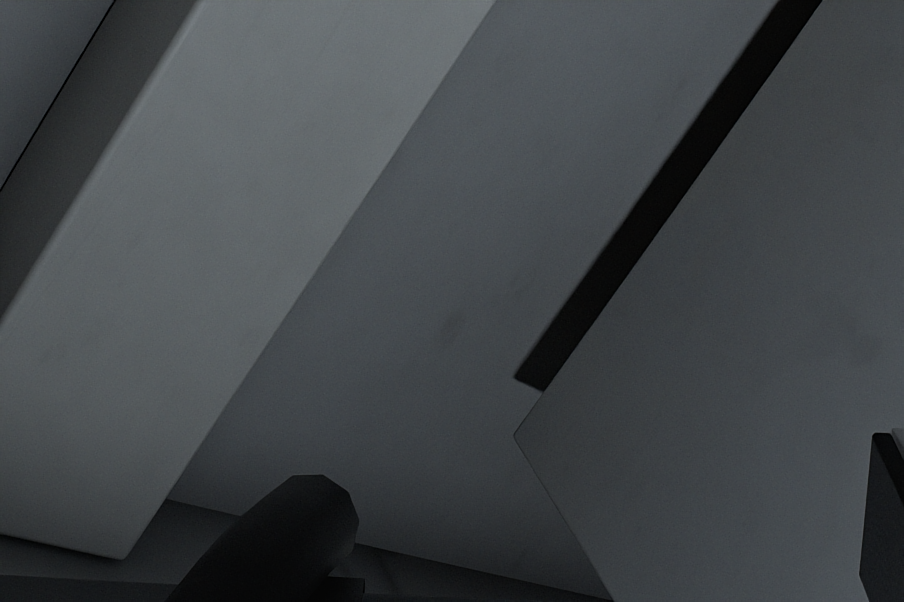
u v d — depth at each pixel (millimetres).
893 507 219
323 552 152
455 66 867
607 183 926
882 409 763
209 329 822
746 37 912
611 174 924
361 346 923
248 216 802
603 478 857
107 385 819
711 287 844
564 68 887
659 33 895
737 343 825
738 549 793
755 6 906
